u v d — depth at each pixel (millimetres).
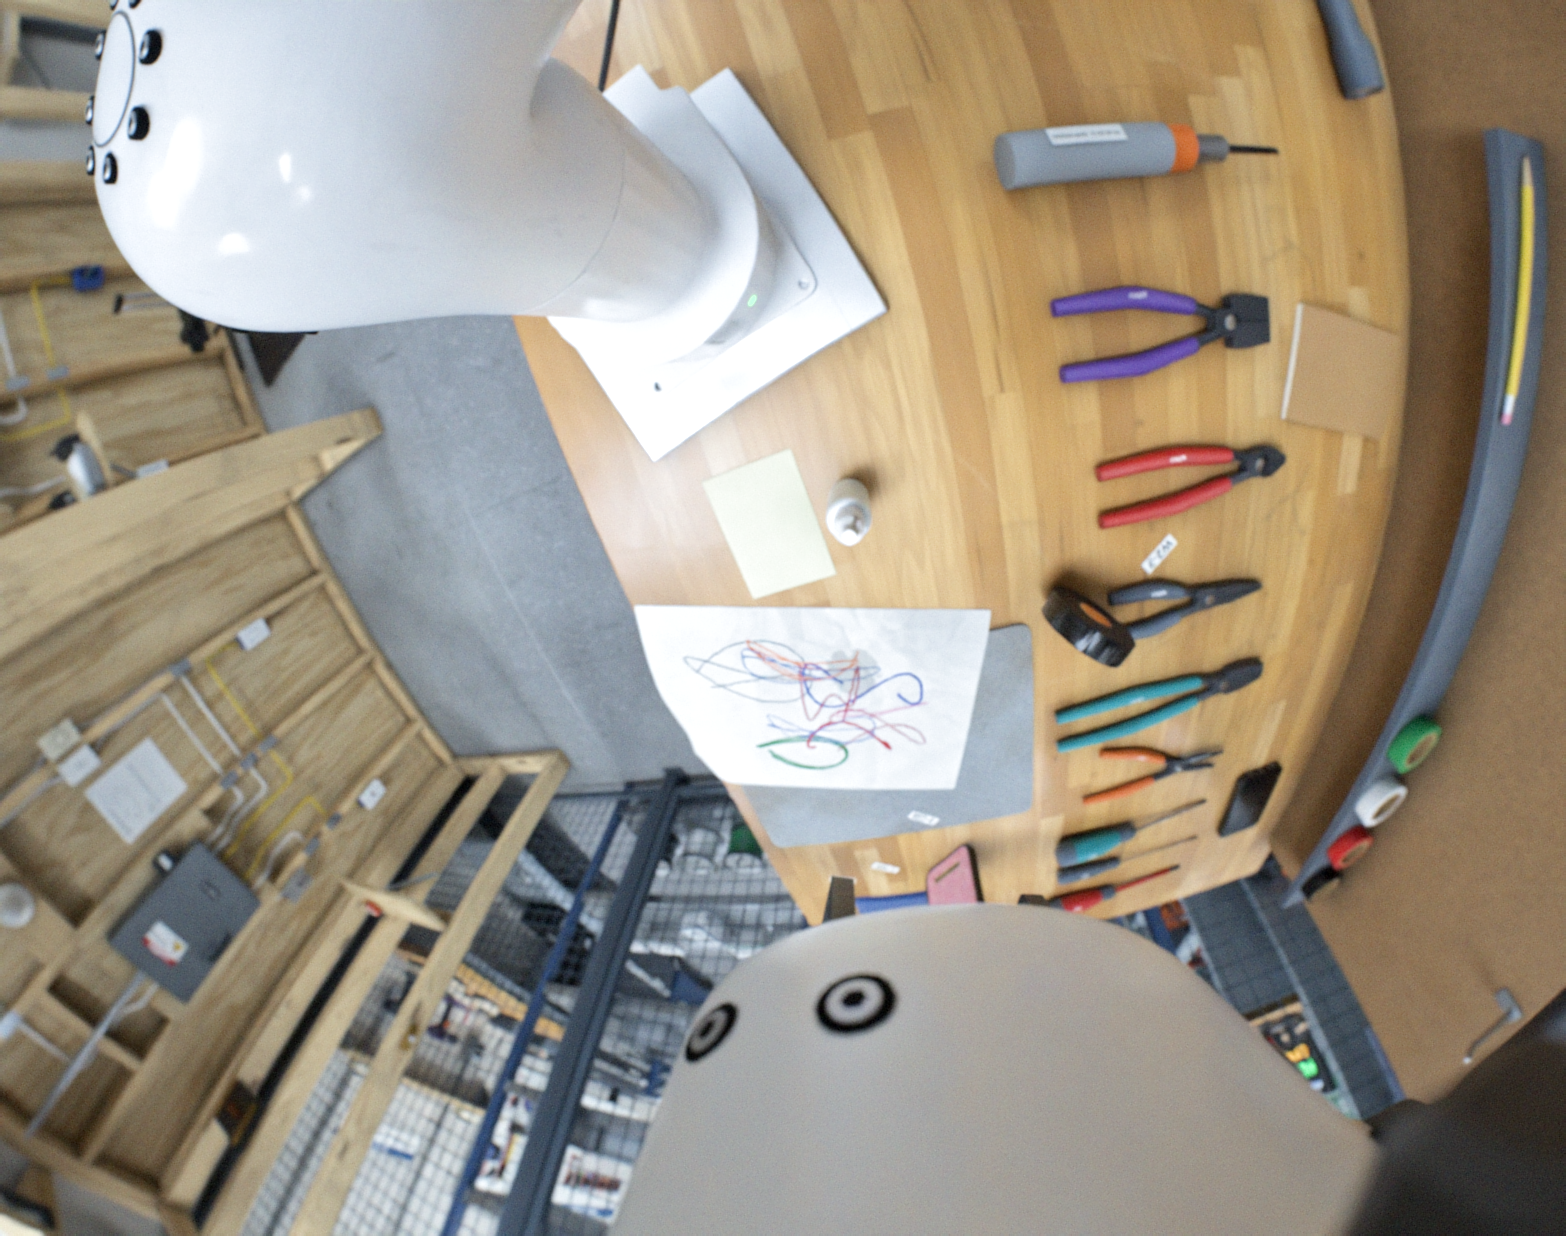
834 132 222
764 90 211
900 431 309
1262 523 303
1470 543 166
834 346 287
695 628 396
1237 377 257
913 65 196
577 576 1435
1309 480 279
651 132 165
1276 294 223
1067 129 184
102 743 592
